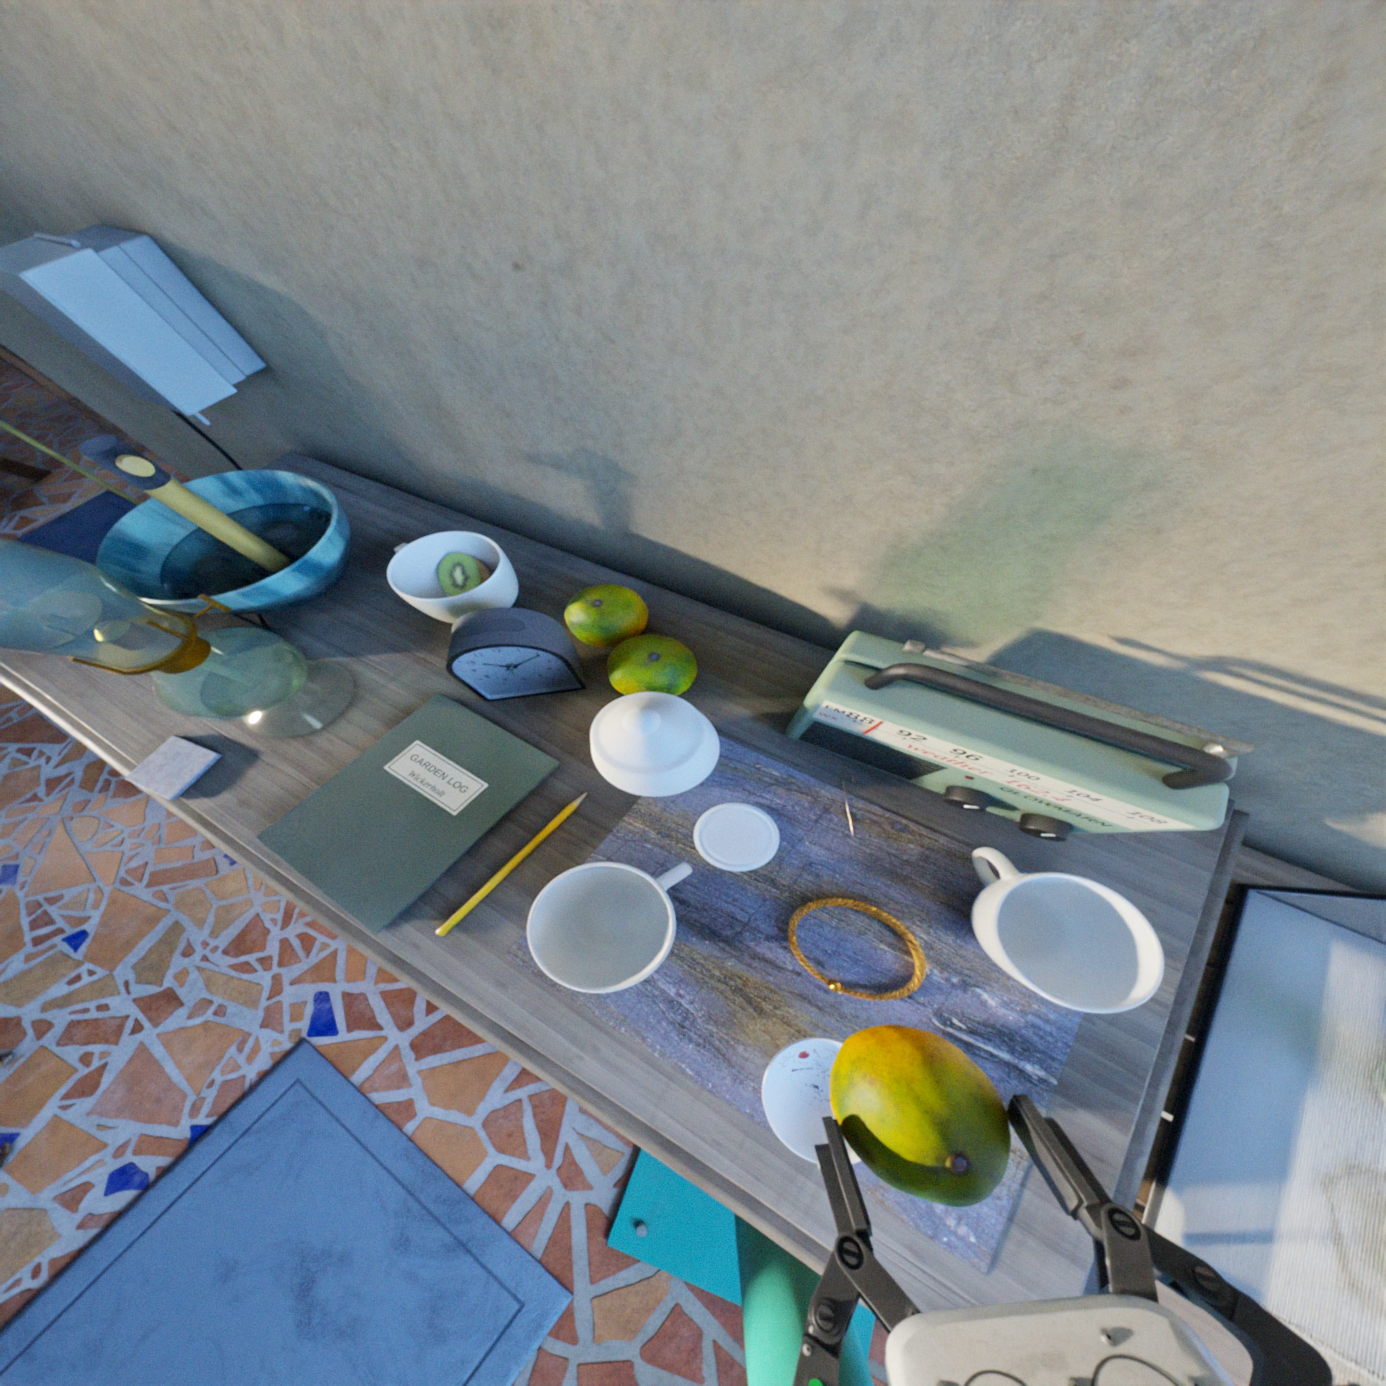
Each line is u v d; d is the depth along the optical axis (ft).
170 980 3.539
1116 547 0.833
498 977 1.131
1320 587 0.738
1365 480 0.602
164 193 1.141
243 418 2.256
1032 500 0.827
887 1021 1.050
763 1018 1.064
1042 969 1.031
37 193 1.385
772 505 1.134
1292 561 0.724
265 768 1.421
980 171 0.521
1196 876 1.157
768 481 1.072
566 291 0.881
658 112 0.600
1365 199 0.431
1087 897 1.029
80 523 6.051
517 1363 2.556
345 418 1.763
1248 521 0.703
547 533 1.845
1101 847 1.199
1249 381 0.570
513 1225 2.825
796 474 1.017
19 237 1.676
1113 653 1.055
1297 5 0.371
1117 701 1.191
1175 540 0.776
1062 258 0.551
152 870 3.934
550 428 1.261
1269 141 0.427
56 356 2.764
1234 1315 0.514
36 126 1.138
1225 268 0.503
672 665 1.297
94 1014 3.459
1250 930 1.323
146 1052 3.328
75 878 3.931
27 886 3.924
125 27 0.820
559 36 0.579
